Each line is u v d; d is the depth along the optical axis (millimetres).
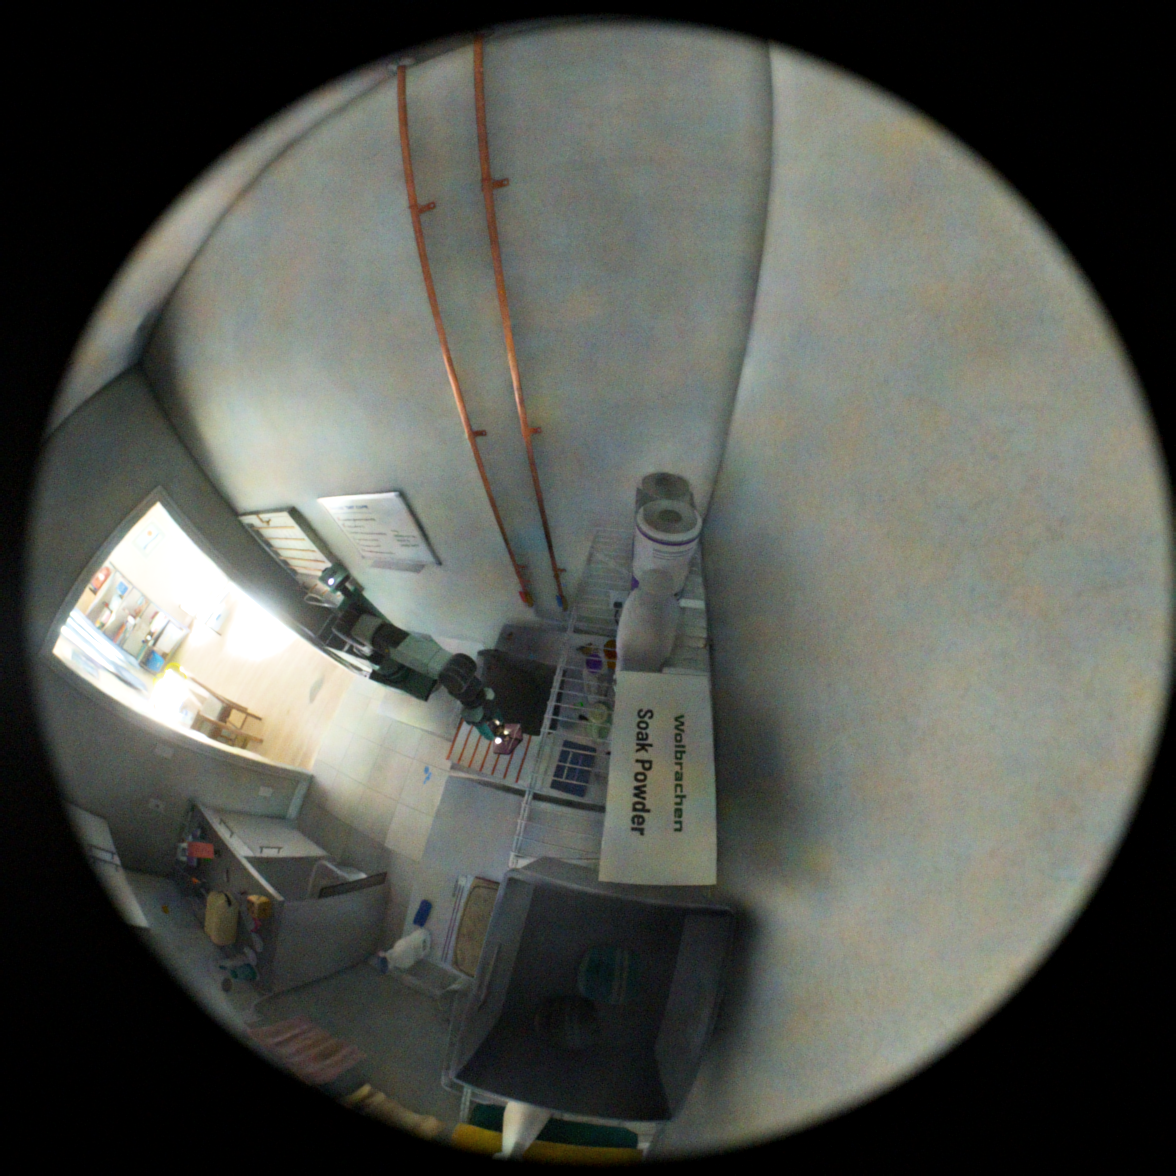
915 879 66
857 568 176
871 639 155
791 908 143
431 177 189
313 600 1651
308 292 317
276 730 1704
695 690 265
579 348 458
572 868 293
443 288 368
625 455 631
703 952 186
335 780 1536
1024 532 55
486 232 290
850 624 179
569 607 1184
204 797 666
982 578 78
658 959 225
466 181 208
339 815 1377
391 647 563
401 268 325
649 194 232
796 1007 72
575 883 235
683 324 398
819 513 229
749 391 408
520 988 194
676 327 404
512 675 902
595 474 683
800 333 229
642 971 215
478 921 549
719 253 291
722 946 166
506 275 355
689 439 574
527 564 1003
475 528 895
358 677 2112
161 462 507
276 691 1947
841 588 194
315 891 877
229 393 476
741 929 189
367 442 662
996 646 67
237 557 1061
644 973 213
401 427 623
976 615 80
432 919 559
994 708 62
